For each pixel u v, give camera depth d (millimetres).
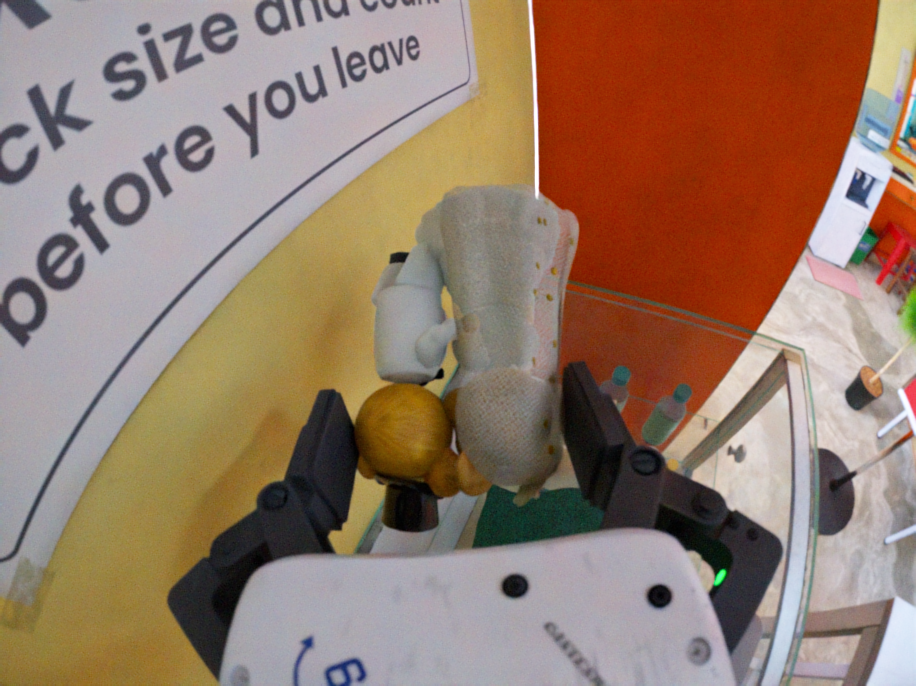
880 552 646
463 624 51
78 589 72
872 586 580
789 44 201
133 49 57
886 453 617
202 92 88
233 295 139
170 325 109
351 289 216
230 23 82
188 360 125
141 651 96
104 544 88
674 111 354
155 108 75
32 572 50
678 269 533
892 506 730
